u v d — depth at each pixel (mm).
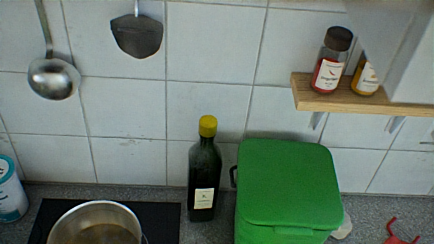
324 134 802
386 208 921
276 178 693
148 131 786
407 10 284
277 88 718
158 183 901
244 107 748
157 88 712
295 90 659
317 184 691
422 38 267
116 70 683
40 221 818
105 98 725
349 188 928
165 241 811
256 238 677
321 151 746
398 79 295
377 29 329
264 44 653
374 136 809
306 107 645
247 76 698
